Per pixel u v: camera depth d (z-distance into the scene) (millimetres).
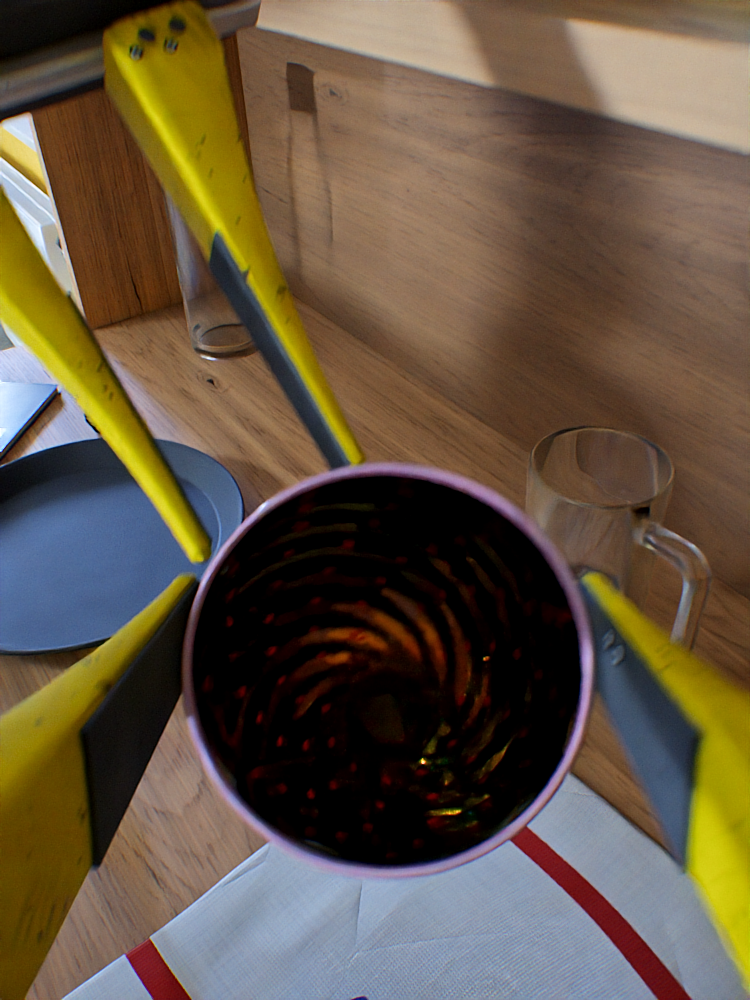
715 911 105
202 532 197
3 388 882
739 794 97
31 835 95
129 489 742
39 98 233
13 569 665
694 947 424
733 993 407
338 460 216
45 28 211
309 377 211
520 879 455
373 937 434
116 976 423
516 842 472
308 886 457
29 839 95
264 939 436
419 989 414
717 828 103
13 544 689
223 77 219
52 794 101
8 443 800
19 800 94
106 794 118
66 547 683
